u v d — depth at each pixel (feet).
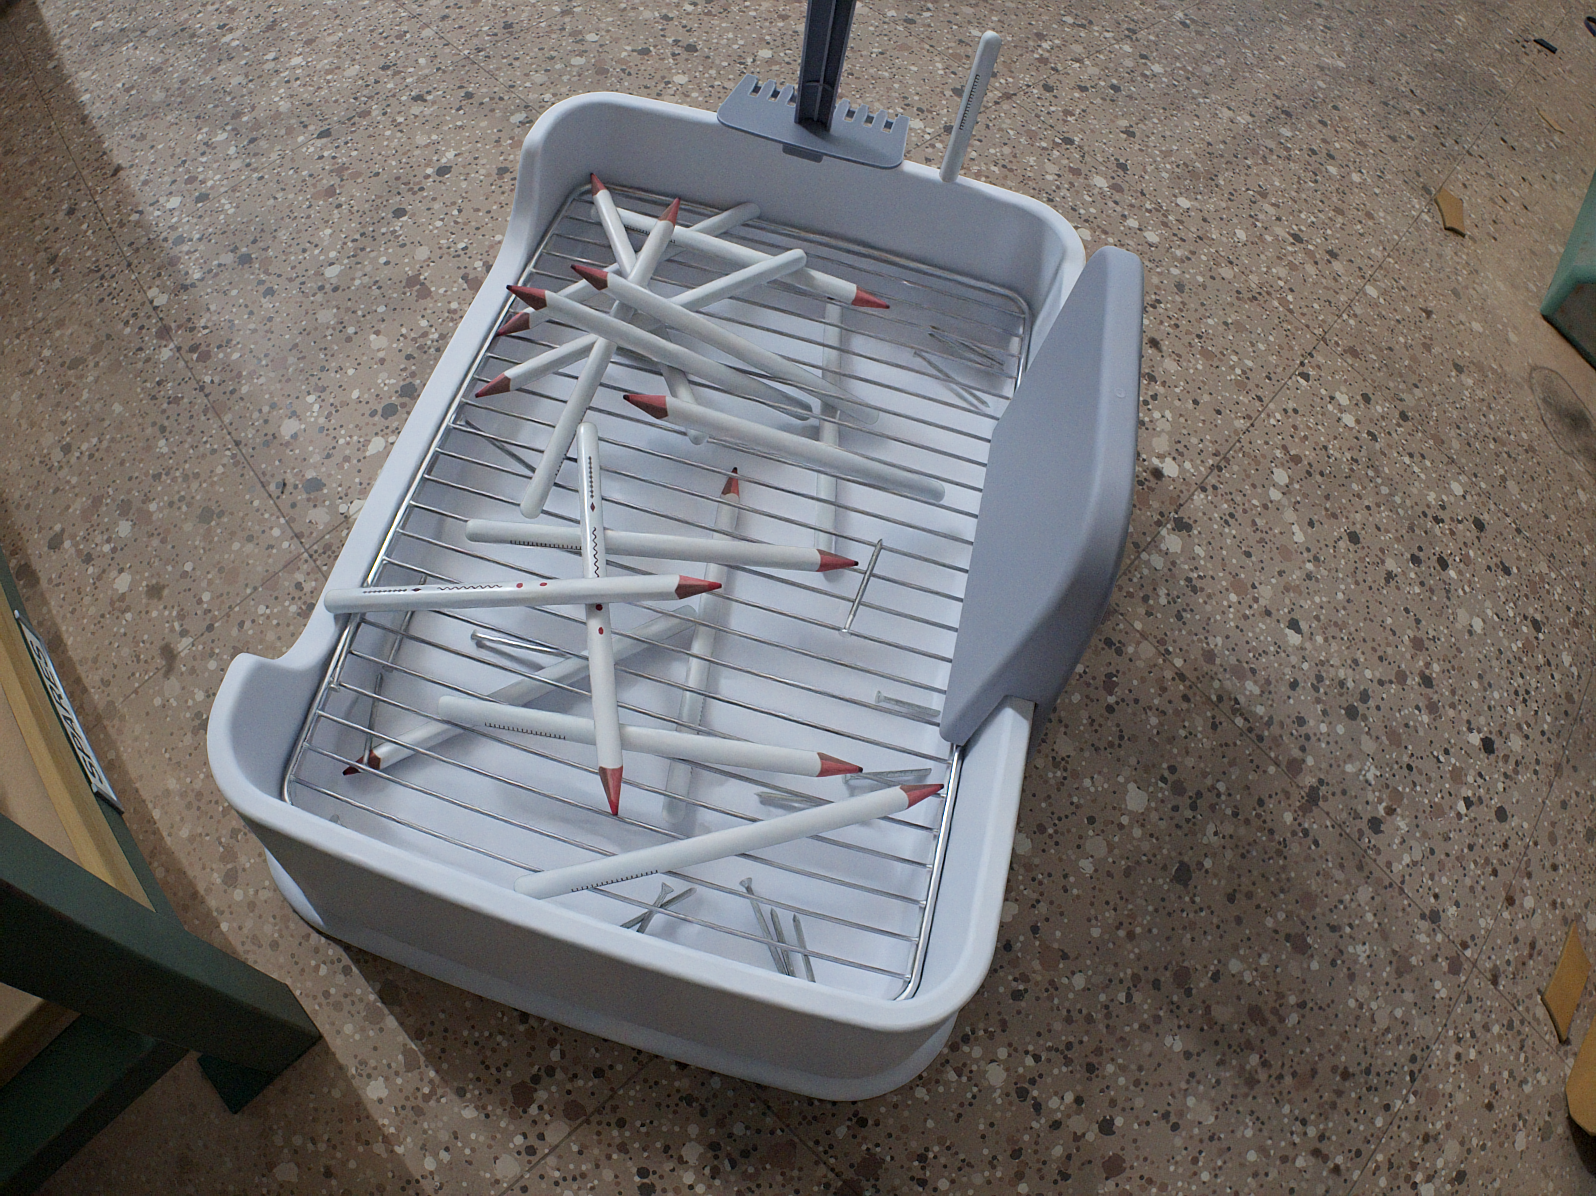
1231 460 2.032
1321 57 3.004
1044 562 1.166
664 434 1.748
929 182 1.733
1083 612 1.099
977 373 1.909
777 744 1.517
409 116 2.212
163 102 2.178
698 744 1.348
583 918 1.081
